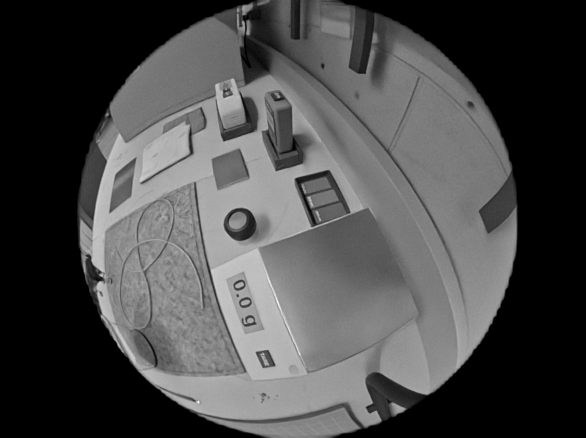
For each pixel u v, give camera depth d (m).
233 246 0.286
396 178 0.220
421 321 0.216
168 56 0.253
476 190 0.131
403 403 0.069
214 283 0.237
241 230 0.246
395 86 0.183
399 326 0.182
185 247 0.278
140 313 0.222
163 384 0.158
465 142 0.125
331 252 0.222
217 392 0.182
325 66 0.304
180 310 0.236
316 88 0.307
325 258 0.219
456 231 0.177
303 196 0.318
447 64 0.079
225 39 0.306
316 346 0.177
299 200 0.320
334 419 0.148
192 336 0.220
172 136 0.392
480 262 0.139
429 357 0.190
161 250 0.271
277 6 0.264
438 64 0.095
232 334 0.209
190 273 0.261
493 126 0.068
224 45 0.325
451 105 0.119
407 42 0.109
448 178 0.169
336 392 0.191
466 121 0.110
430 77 0.122
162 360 0.189
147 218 0.299
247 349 0.197
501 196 0.077
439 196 0.193
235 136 0.380
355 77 0.246
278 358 0.183
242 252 0.283
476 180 0.128
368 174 0.264
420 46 0.095
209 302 0.245
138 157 0.379
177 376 0.182
